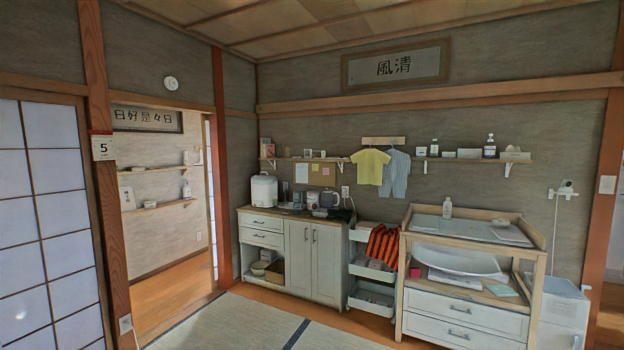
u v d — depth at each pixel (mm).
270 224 2432
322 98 2502
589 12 1614
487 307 1596
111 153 1596
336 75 2410
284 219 2345
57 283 1451
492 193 1963
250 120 2780
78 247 1527
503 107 1868
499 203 1950
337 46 2338
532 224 1874
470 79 1939
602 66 1617
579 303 1535
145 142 2717
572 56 1673
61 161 1437
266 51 2539
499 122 1890
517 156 1741
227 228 2542
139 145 2665
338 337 1938
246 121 2724
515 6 1724
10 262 1285
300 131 2657
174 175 3036
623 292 2503
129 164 2589
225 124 2463
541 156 1805
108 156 1581
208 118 2397
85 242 1557
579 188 1735
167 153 2943
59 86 1376
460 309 1672
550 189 1790
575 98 1682
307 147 2643
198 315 2195
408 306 1826
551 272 1858
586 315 1527
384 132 2273
